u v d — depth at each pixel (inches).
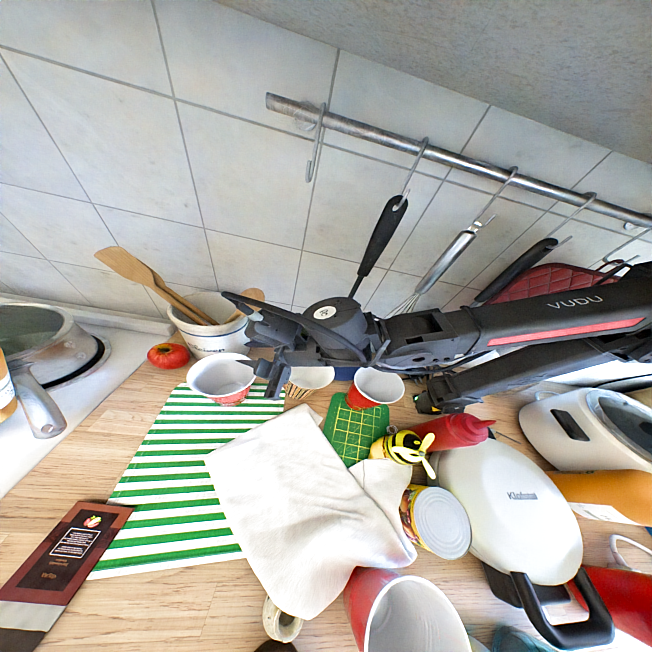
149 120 8.72
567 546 10.58
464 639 7.07
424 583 7.86
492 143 8.71
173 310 14.00
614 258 12.56
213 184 10.53
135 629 8.05
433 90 7.64
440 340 7.98
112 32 7.00
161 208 11.64
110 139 9.30
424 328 8.81
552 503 11.90
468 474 12.30
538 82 5.73
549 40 4.29
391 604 9.81
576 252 12.39
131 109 8.48
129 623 8.11
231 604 8.94
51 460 11.05
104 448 11.90
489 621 10.21
